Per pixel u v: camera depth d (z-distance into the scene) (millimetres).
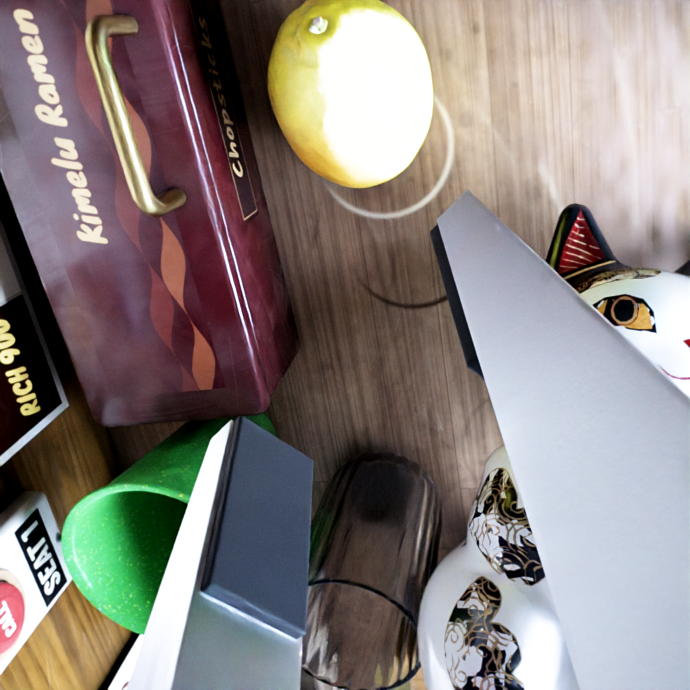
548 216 304
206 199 260
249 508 95
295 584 91
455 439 359
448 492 373
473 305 69
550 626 220
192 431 329
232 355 285
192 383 294
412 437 363
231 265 272
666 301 246
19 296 327
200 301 277
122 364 297
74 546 296
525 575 230
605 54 275
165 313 283
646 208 295
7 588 285
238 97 300
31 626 306
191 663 75
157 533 341
